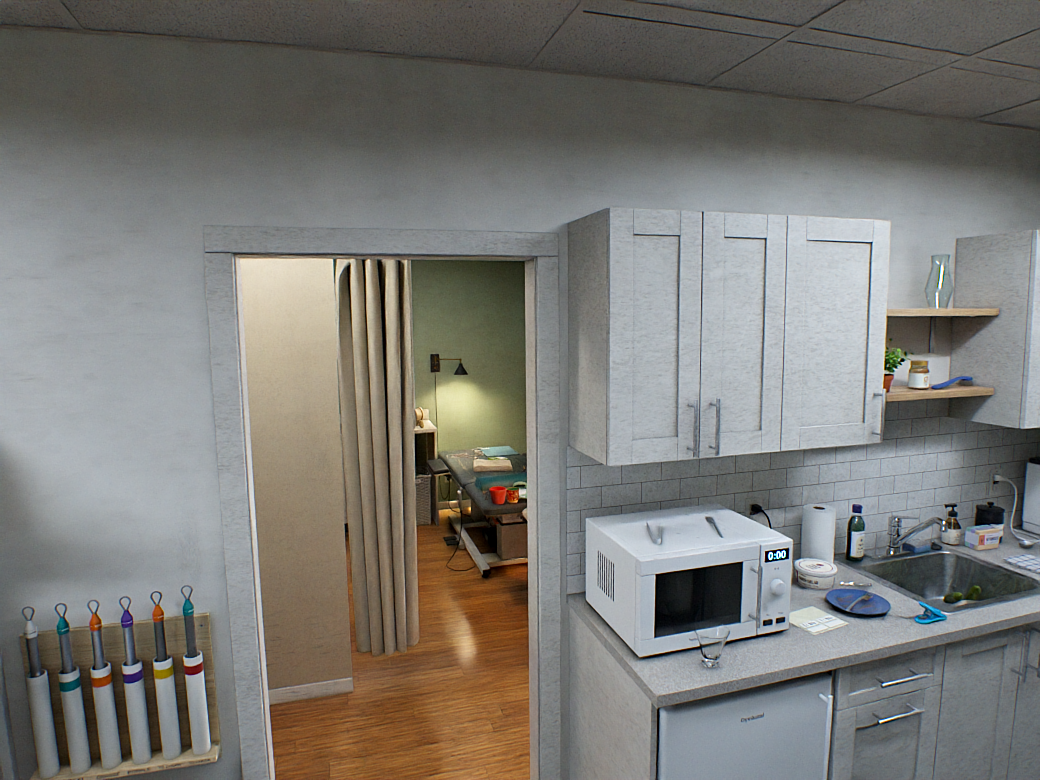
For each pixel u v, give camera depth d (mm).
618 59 1891
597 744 1986
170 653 1822
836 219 1956
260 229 1779
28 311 1651
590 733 2039
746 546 1797
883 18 1613
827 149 2299
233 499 1832
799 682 1741
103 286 1696
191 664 1786
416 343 5980
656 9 1567
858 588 2170
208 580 1849
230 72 1730
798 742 1755
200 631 1840
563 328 2080
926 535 2619
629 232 1765
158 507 1791
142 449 1765
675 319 1841
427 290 5959
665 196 2135
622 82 2052
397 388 3050
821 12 1586
